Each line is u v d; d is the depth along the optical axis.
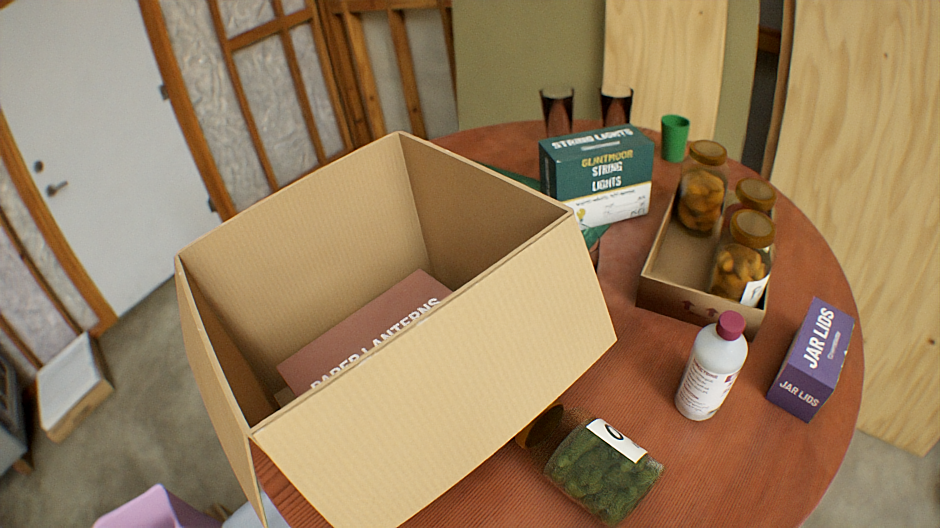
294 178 3.110
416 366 0.349
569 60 1.538
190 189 2.438
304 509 0.515
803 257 0.715
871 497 0.917
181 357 1.971
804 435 0.464
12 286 1.653
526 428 0.502
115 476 1.424
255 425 0.321
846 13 0.771
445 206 0.622
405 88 2.563
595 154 0.770
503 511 0.492
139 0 1.730
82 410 1.656
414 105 2.656
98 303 2.116
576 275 0.430
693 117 1.269
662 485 0.476
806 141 1.030
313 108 3.019
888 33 0.696
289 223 0.569
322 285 0.645
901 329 0.941
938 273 0.794
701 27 1.115
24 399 1.731
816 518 0.964
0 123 1.324
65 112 1.641
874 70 0.780
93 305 2.089
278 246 0.571
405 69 2.499
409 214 0.697
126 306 2.284
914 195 0.807
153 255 2.360
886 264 0.942
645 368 0.617
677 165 1.007
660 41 1.229
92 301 2.079
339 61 2.829
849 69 0.839
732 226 0.566
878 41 0.732
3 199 1.506
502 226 0.536
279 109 2.817
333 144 3.266
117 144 1.965
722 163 0.701
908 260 0.875
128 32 1.766
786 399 0.494
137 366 1.945
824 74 0.905
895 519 0.800
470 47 1.804
